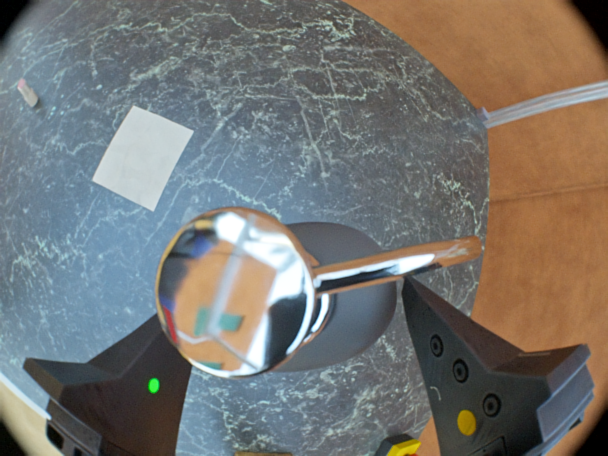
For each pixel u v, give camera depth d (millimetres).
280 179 312
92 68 209
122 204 239
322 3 361
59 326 188
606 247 347
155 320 73
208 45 279
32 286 172
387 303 97
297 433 300
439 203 425
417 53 453
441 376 65
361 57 380
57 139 195
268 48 314
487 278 984
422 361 79
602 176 363
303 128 327
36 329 165
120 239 236
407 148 400
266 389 289
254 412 280
